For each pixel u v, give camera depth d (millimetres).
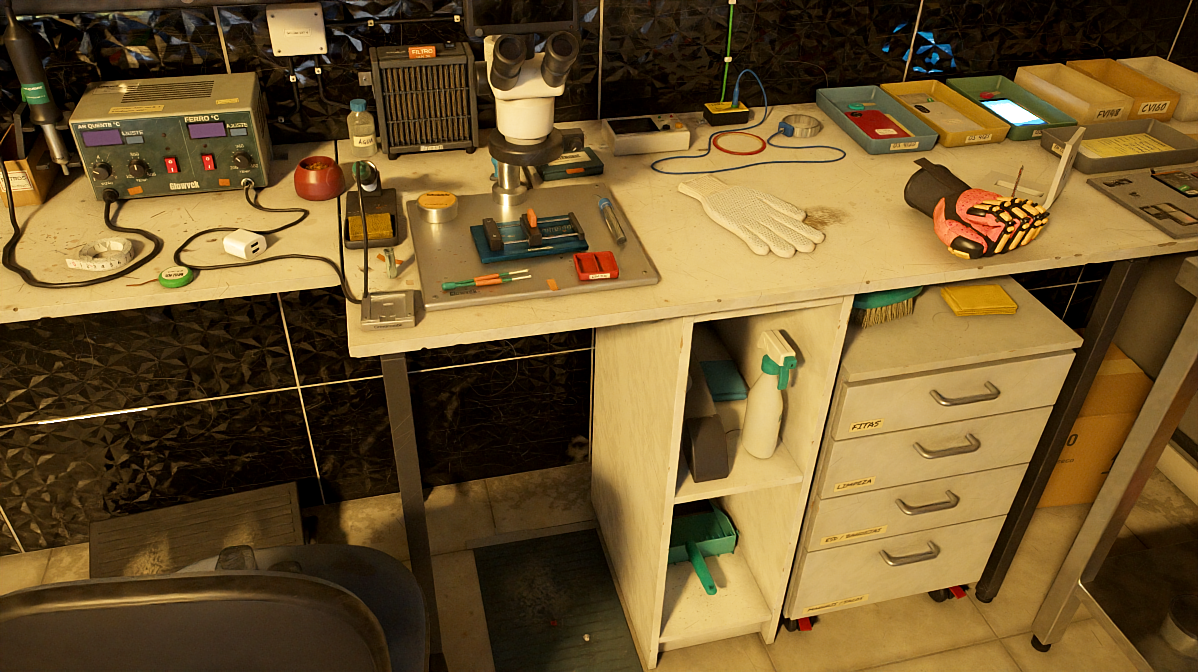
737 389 1593
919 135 1552
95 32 1323
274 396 1774
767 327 1514
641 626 1672
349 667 854
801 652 1701
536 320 1094
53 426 1691
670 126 1498
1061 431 1530
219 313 1640
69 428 1702
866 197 1376
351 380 1799
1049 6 1693
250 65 1404
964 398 1367
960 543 1651
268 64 1409
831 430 1405
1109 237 1292
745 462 1470
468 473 2024
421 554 1319
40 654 783
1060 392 1508
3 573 1808
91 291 1123
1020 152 1523
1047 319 1443
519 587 1804
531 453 2036
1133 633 1504
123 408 1706
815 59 1636
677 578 1724
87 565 1828
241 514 1767
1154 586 1584
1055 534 1953
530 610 1760
